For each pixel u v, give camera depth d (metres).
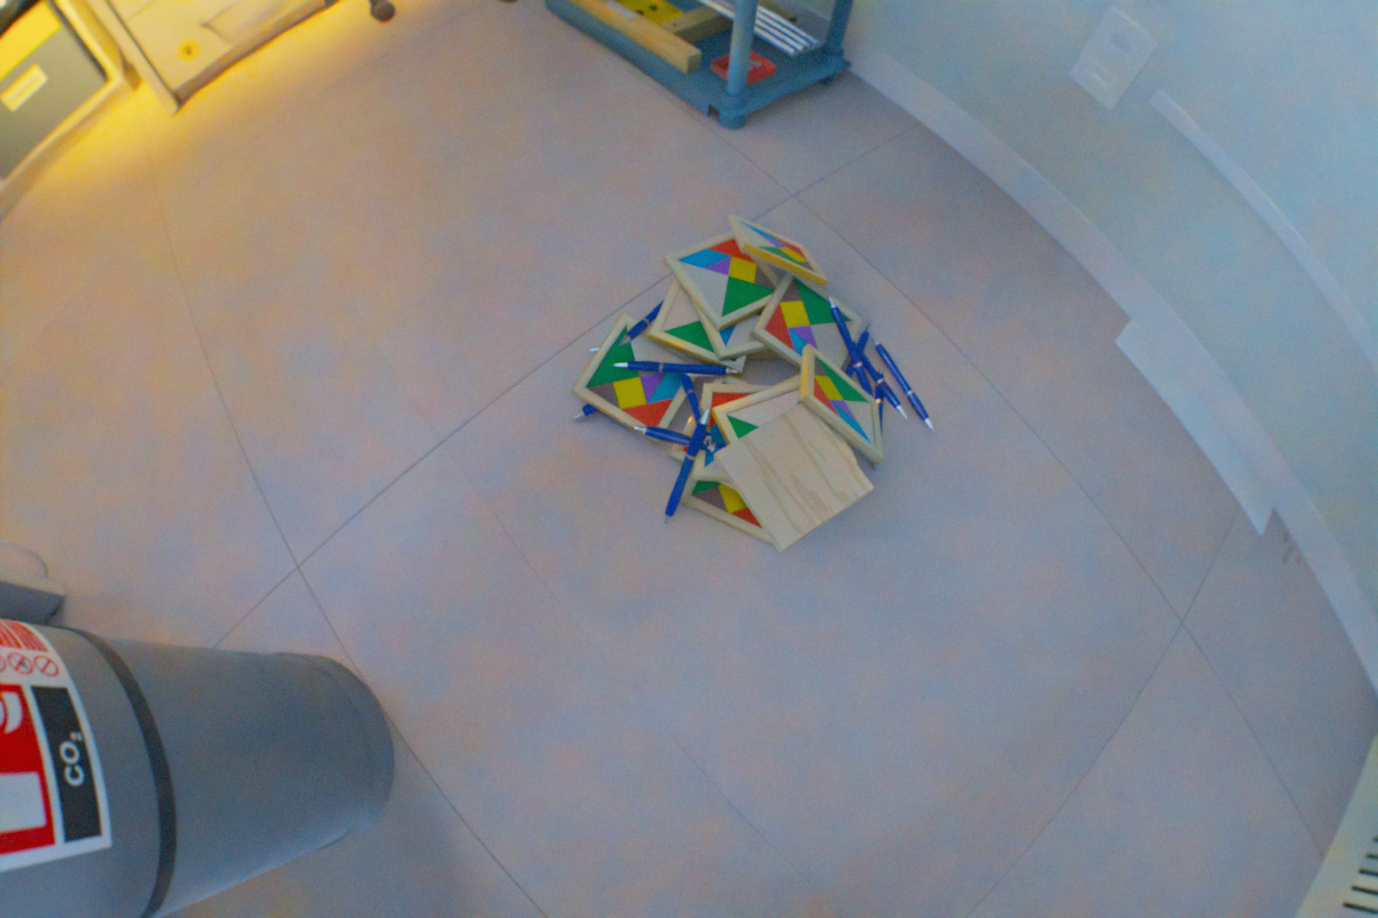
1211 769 0.563
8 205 0.748
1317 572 0.646
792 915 0.514
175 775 0.242
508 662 0.579
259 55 0.880
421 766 0.540
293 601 0.579
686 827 0.539
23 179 0.746
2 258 0.716
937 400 0.692
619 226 0.743
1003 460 0.674
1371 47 0.256
